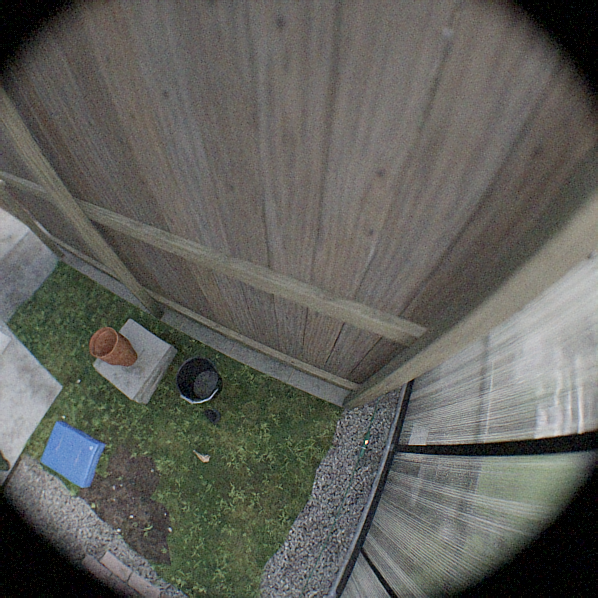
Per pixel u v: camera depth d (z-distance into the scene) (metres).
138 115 0.522
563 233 0.240
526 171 0.296
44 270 2.222
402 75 0.285
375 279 0.645
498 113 0.263
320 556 1.084
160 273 1.358
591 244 0.227
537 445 0.460
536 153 0.271
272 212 0.614
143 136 0.574
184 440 1.437
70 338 1.818
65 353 1.742
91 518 1.113
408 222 0.471
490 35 0.201
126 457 1.364
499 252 0.420
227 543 1.121
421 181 0.395
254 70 0.357
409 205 0.442
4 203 2.997
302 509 1.244
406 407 1.478
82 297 2.046
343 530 1.167
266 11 0.277
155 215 0.870
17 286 2.103
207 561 1.052
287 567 1.048
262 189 0.569
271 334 1.333
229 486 1.313
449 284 0.543
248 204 0.626
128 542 1.065
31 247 2.417
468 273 0.494
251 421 1.542
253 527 1.181
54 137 0.738
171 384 1.661
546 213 0.277
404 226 0.482
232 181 0.584
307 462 1.402
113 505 1.182
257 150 0.489
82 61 0.436
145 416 1.526
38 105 0.621
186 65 0.389
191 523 1.174
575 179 0.225
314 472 1.367
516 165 0.299
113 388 1.618
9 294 2.044
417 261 0.536
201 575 1.001
